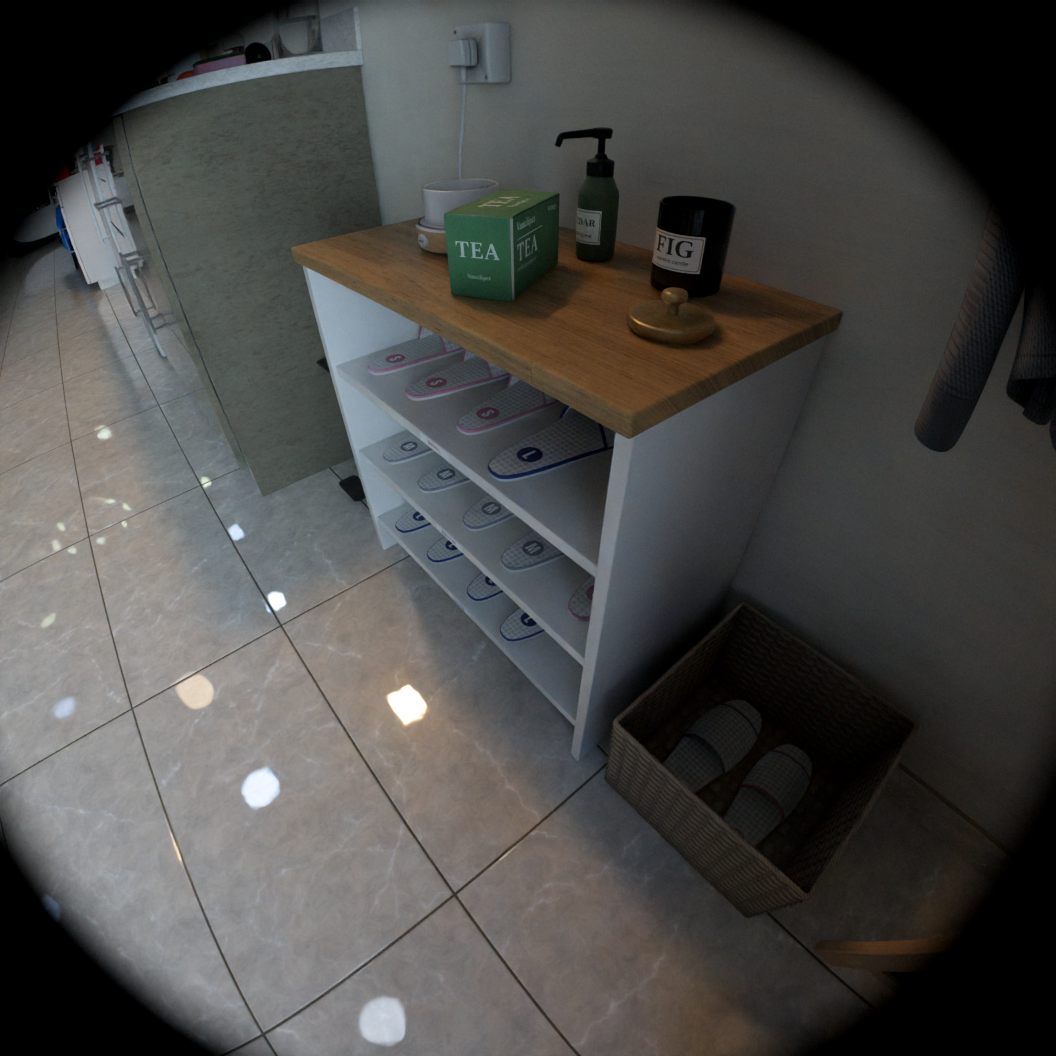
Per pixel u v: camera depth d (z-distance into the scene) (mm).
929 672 609
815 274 508
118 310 2453
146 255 925
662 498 469
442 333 499
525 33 605
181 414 1616
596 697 678
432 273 586
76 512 1275
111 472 1399
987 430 445
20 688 893
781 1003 561
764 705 841
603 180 546
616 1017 567
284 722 861
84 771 785
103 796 757
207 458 1427
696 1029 550
